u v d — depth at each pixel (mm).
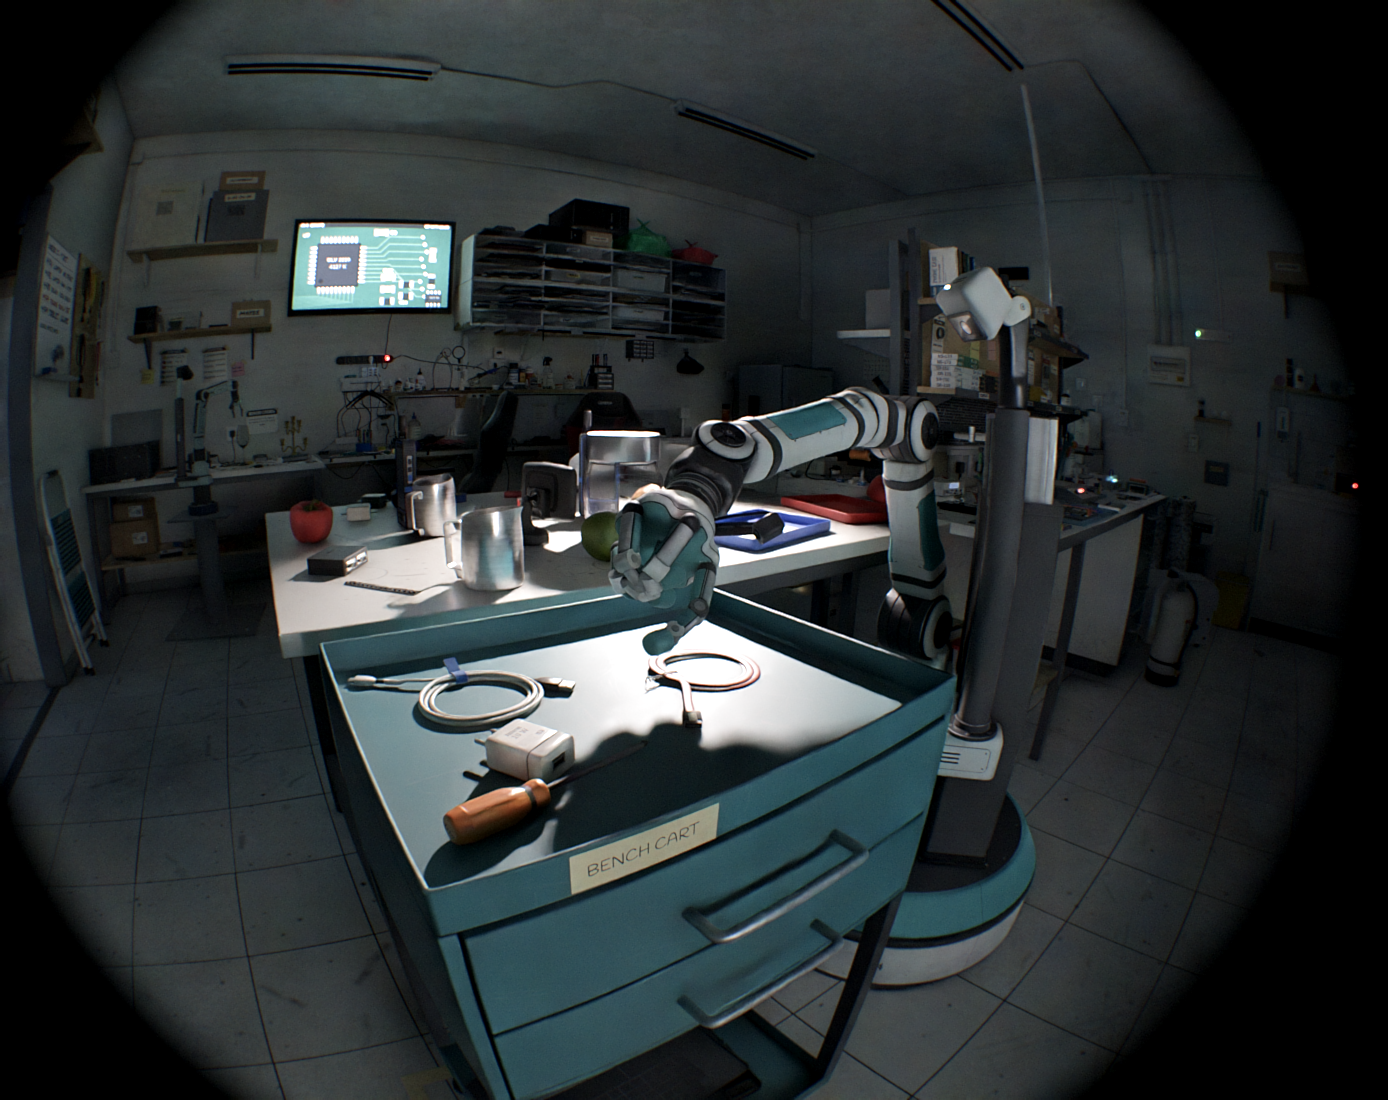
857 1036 826
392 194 3585
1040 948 945
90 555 2405
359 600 745
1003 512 809
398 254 3649
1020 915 1064
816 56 2611
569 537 1138
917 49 2343
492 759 426
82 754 1361
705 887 368
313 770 1628
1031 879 968
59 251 1628
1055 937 965
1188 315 3016
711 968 394
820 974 1001
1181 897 935
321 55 2253
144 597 2966
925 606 1029
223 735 1717
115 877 930
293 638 621
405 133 3516
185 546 2984
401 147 3529
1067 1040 678
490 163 3918
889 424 876
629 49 2660
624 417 4061
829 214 5540
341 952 967
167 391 2989
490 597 783
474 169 3864
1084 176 3375
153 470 2651
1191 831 1157
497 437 3188
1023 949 957
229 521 3373
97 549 2391
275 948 922
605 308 4362
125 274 2639
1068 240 3686
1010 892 907
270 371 3381
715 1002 410
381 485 3948
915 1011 862
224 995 746
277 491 3540
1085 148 2928
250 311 3050
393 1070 705
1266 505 2445
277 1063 637
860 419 822
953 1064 711
